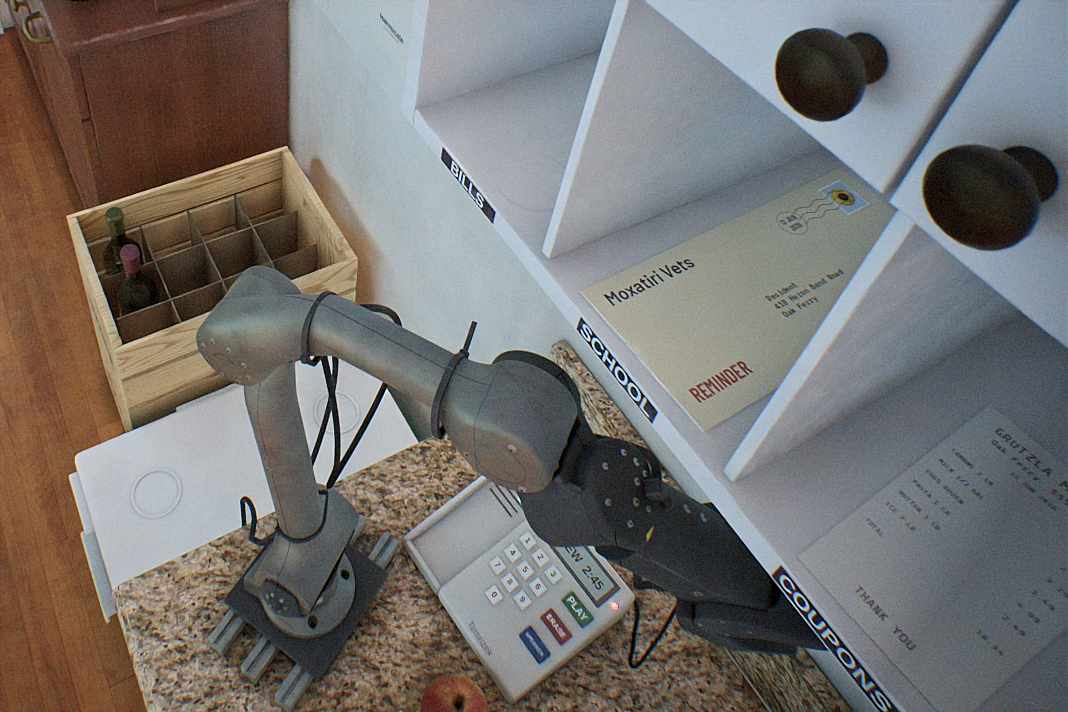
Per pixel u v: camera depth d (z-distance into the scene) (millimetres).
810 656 906
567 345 1161
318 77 1738
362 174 1669
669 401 510
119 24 1622
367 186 1663
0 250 2325
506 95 698
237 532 1073
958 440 497
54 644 1664
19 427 1975
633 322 546
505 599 996
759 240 597
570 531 597
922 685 409
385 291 1734
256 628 975
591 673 976
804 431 477
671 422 501
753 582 632
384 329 632
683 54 498
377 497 1110
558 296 570
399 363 618
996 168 248
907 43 289
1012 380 528
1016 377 529
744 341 539
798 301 562
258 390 755
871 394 499
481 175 634
